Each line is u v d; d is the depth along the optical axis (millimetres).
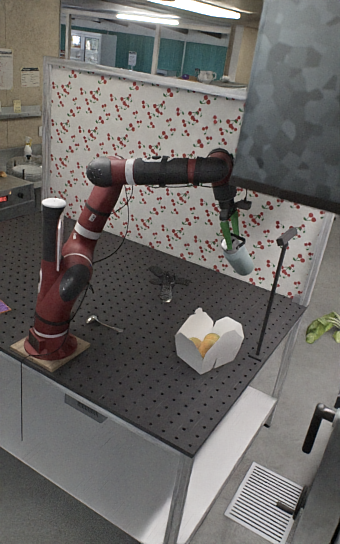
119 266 2705
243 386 1883
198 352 1858
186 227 2820
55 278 1772
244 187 516
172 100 2610
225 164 1590
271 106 474
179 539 1947
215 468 2295
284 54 453
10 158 4089
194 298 2477
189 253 2866
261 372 3407
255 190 510
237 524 2300
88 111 2924
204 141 2588
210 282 2664
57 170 3208
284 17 443
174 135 2670
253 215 2575
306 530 637
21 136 4148
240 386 1881
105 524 2217
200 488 2182
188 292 2527
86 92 2887
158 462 2285
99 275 2577
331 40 429
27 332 2030
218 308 2414
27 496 2297
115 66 12372
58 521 2201
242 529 2280
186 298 2466
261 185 505
